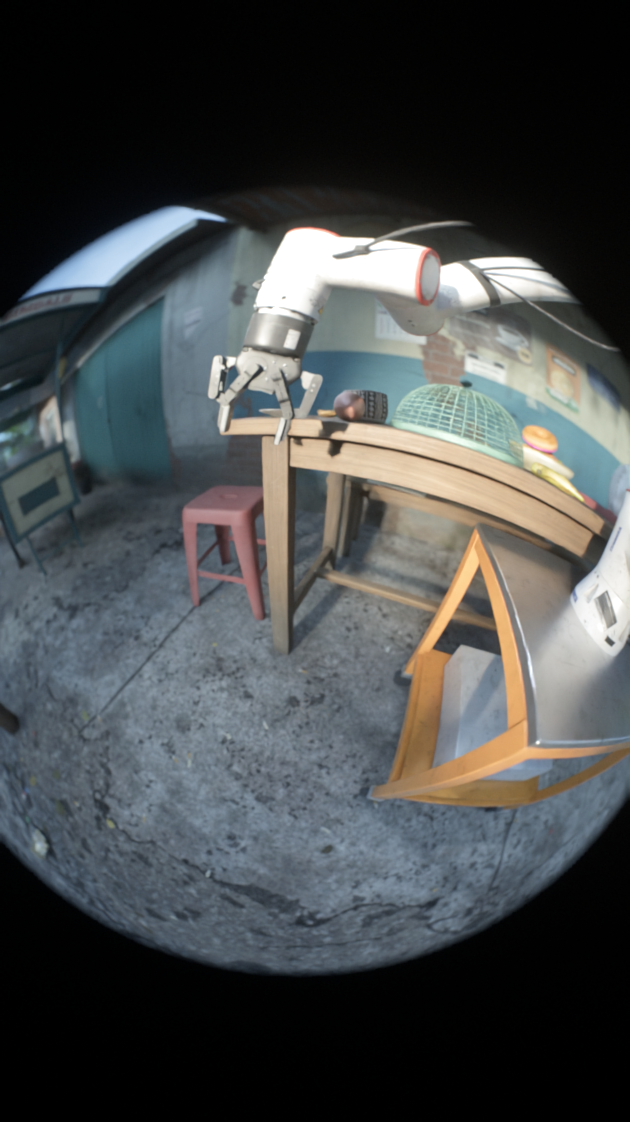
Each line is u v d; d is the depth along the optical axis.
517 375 0.635
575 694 0.110
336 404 0.359
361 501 1.338
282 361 0.207
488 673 0.432
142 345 1.391
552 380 0.489
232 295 0.896
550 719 0.103
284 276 0.109
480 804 0.270
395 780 0.366
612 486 0.200
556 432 0.681
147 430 2.076
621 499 0.174
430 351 0.831
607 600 0.135
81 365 1.662
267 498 0.516
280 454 0.442
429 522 1.480
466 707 0.378
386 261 0.063
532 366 0.526
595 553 0.229
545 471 0.261
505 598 0.238
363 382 1.129
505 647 0.209
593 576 0.172
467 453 0.271
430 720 0.455
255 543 0.845
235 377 1.379
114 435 2.315
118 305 0.931
